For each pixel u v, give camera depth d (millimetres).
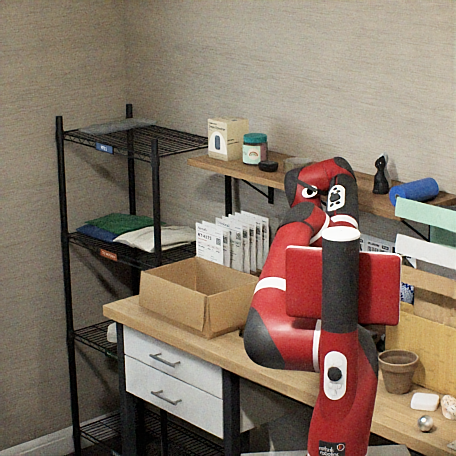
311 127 4085
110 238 4538
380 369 3521
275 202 4297
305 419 4405
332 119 4003
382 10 3743
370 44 3810
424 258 3296
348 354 2646
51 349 4848
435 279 3215
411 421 3185
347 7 3851
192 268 4103
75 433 4938
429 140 3707
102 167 4834
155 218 4227
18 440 4828
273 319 2768
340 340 2636
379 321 2657
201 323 3745
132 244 4371
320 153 4078
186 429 4928
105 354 4658
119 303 4089
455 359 3285
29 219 4653
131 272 5044
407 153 3785
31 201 4642
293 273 2684
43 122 4604
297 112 4122
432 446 3053
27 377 4797
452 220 3216
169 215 4780
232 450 3750
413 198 3528
